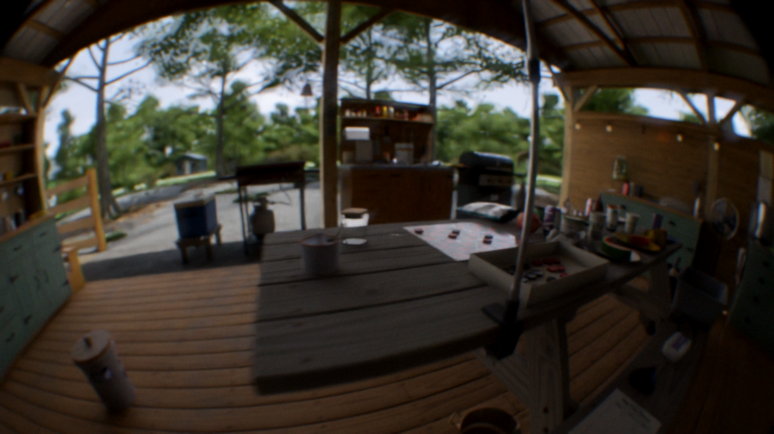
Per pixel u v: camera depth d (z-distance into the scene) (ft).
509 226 3.626
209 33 36.250
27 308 2.531
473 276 2.050
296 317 1.510
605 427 1.457
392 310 1.593
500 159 11.704
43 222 3.507
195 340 4.655
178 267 8.060
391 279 1.995
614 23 5.364
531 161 1.144
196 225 8.270
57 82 3.061
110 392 2.346
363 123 10.966
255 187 32.170
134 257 8.773
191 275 7.529
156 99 122.718
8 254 1.901
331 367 1.128
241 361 4.296
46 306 3.430
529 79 1.009
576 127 10.506
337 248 2.049
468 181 12.288
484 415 3.116
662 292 3.490
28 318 2.500
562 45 8.977
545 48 9.234
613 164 9.025
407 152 10.730
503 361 2.896
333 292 1.790
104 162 16.351
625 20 4.786
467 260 2.406
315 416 3.371
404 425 3.281
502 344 1.400
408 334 1.372
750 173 2.446
